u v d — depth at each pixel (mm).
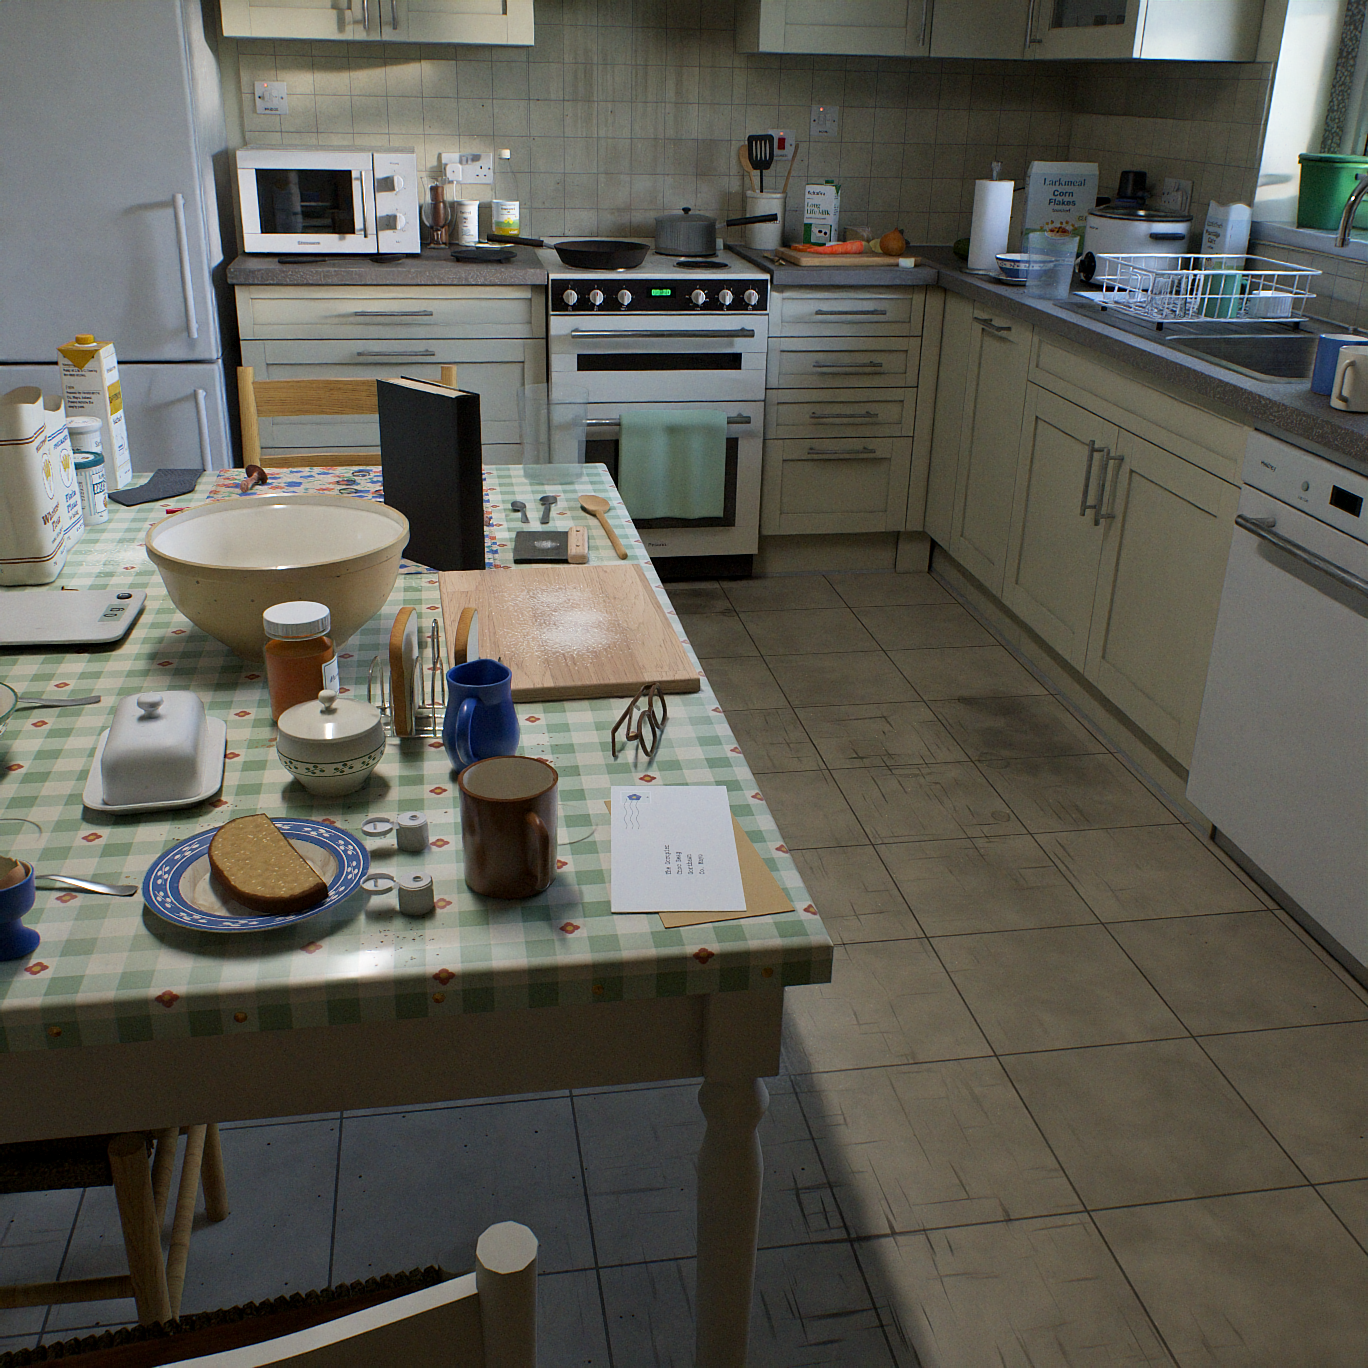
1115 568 3050
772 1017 1175
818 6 3865
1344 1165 1990
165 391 3631
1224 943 2500
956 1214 1886
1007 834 2843
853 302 3937
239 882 1124
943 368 4011
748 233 4261
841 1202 1901
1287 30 3331
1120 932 2524
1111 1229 1868
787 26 3864
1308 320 3074
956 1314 1733
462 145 4128
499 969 1078
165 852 1183
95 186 3419
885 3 3891
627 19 4073
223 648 1650
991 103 4341
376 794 1328
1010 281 3640
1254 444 2476
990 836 2834
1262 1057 2208
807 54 4089
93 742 1415
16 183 3387
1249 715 2541
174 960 1075
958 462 3929
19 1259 1777
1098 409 3089
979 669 3639
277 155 3693
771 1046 1187
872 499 4176
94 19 3283
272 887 1115
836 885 2648
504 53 4052
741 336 3814
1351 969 2420
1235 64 3515
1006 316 3557
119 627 1653
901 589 4197
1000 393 3637
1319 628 2326
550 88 4109
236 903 1140
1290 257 3329
